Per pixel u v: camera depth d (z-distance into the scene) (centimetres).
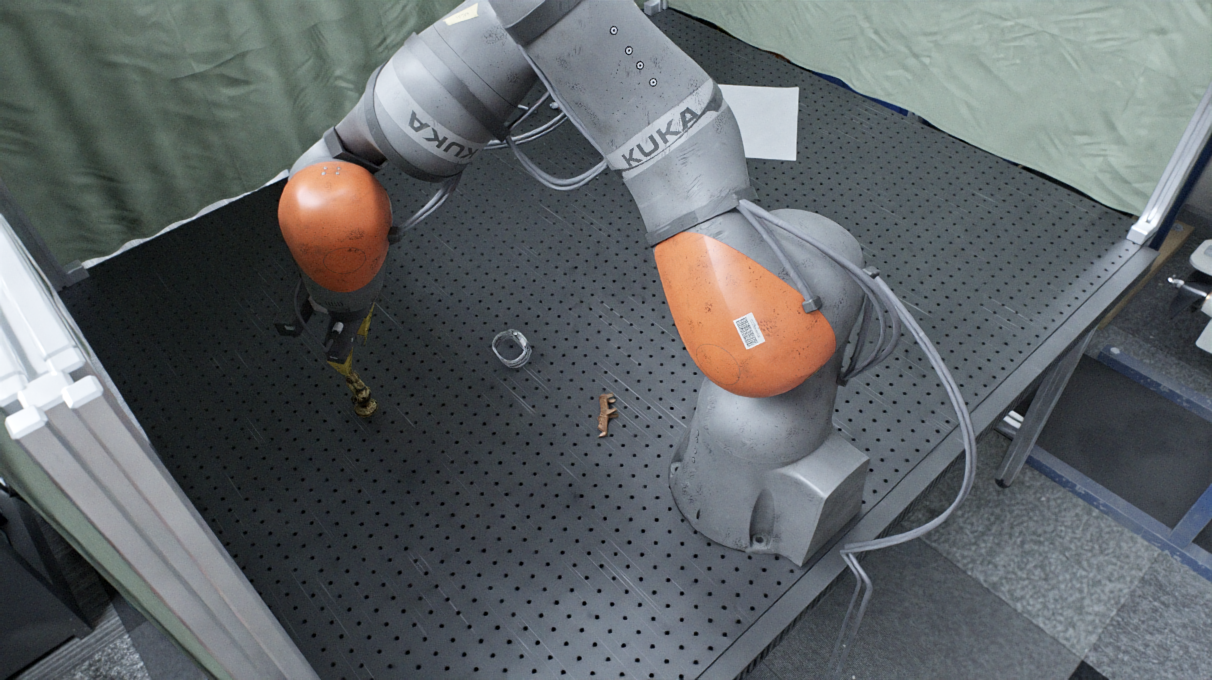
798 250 87.0
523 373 136.0
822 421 103.1
